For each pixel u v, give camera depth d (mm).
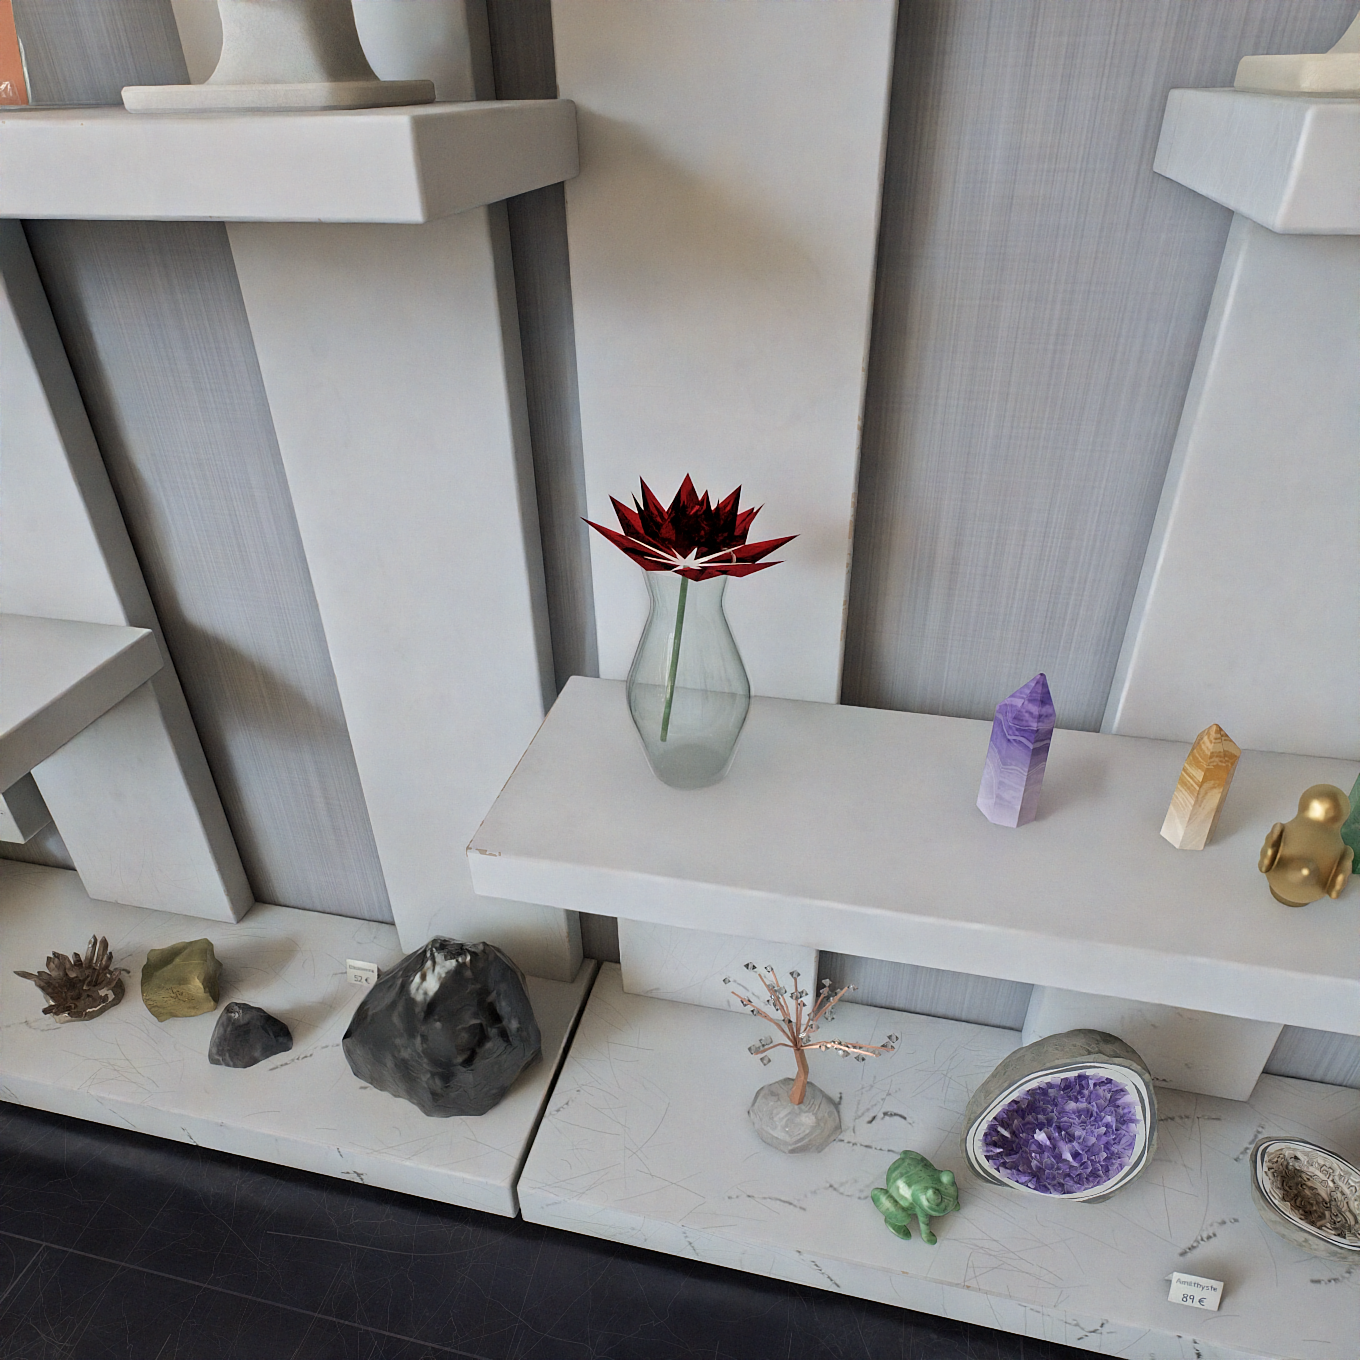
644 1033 882
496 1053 794
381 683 785
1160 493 609
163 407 742
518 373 645
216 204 402
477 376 629
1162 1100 816
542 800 609
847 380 577
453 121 399
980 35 509
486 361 622
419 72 542
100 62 618
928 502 646
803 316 564
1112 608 656
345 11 478
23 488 763
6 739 684
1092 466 610
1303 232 324
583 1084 839
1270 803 594
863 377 575
